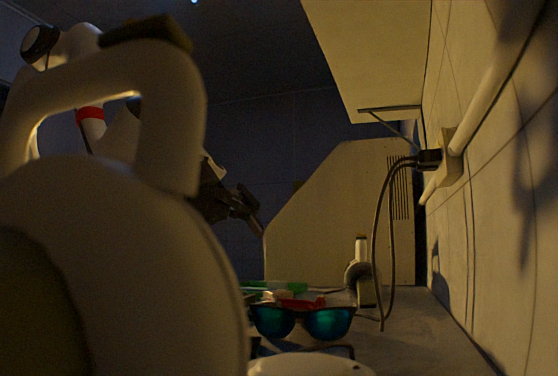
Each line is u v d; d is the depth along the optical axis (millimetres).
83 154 121
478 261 342
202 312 98
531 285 182
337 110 3598
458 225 466
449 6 338
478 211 345
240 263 3675
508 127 226
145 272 92
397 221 994
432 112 655
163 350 86
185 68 128
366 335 426
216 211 559
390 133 3373
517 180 216
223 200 567
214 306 103
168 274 94
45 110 151
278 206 3639
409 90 754
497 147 262
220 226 3823
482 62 266
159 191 120
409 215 985
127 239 95
